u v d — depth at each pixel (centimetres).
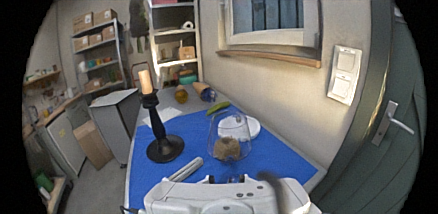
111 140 110.0
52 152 68.9
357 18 16.7
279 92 51.2
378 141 29.9
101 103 94.7
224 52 79.0
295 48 43.9
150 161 41.8
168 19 140.2
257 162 41.2
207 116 70.3
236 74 78.6
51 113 78.7
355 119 24.2
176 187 15.4
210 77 121.9
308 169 35.6
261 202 12.2
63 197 63.6
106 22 124.3
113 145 113.3
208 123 64.1
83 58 151.1
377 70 16.2
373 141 32.1
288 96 47.3
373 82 17.9
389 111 24.7
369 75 18.5
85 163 123.3
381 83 16.0
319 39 32.0
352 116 25.8
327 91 32.0
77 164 104.0
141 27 64.0
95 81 155.1
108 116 96.4
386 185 24.3
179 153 44.6
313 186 29.8
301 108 42.8
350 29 19.8
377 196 27.5
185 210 9.9
